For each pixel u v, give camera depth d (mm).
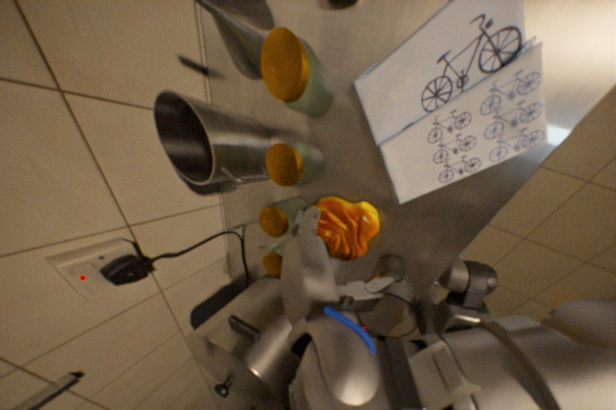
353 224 314
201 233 472
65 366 330
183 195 390
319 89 273
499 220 893
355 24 226
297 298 131
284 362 377
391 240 348
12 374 274
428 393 93
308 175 349
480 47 192
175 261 439
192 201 413
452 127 228
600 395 68
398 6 206
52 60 200
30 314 265
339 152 306
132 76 256
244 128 288
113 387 434
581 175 718
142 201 329
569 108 195
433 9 197
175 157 288
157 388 571
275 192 398
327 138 303
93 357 366
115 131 264
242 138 282
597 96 185
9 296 242
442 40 199
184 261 462
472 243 991
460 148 234
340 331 108
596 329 95
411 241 334
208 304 621
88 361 361
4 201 210
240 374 346
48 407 333
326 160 321
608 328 92
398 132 256
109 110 251
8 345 259
